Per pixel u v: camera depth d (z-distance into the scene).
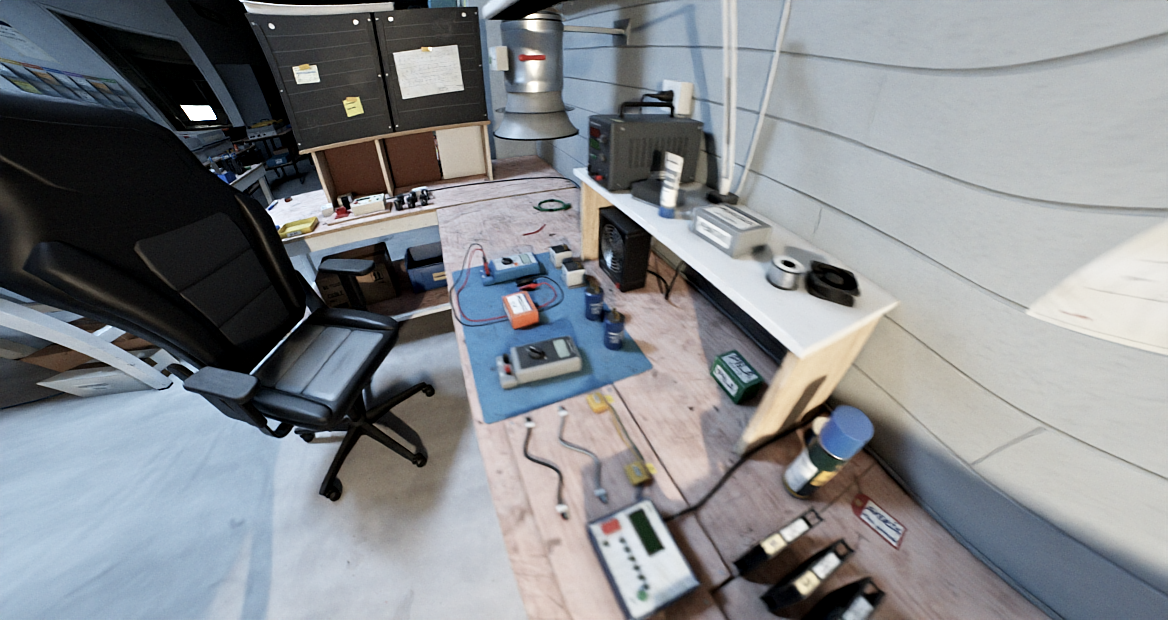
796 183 0.661
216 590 0.898
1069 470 0.354
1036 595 0.409
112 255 0.685
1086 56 0.295
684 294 1.036
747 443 0.588
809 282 0.527
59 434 1.310
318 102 1.269
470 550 1.103
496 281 1.044
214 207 0.877
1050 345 0.342
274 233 1.069
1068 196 0.312
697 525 0.511
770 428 0.596
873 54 0.441
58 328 1.226
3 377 1.568
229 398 0.707
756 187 0.762
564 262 1.128
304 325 1.249
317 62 1.180
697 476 0.591
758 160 0.735
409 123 1.506
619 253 1.043
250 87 4.702
